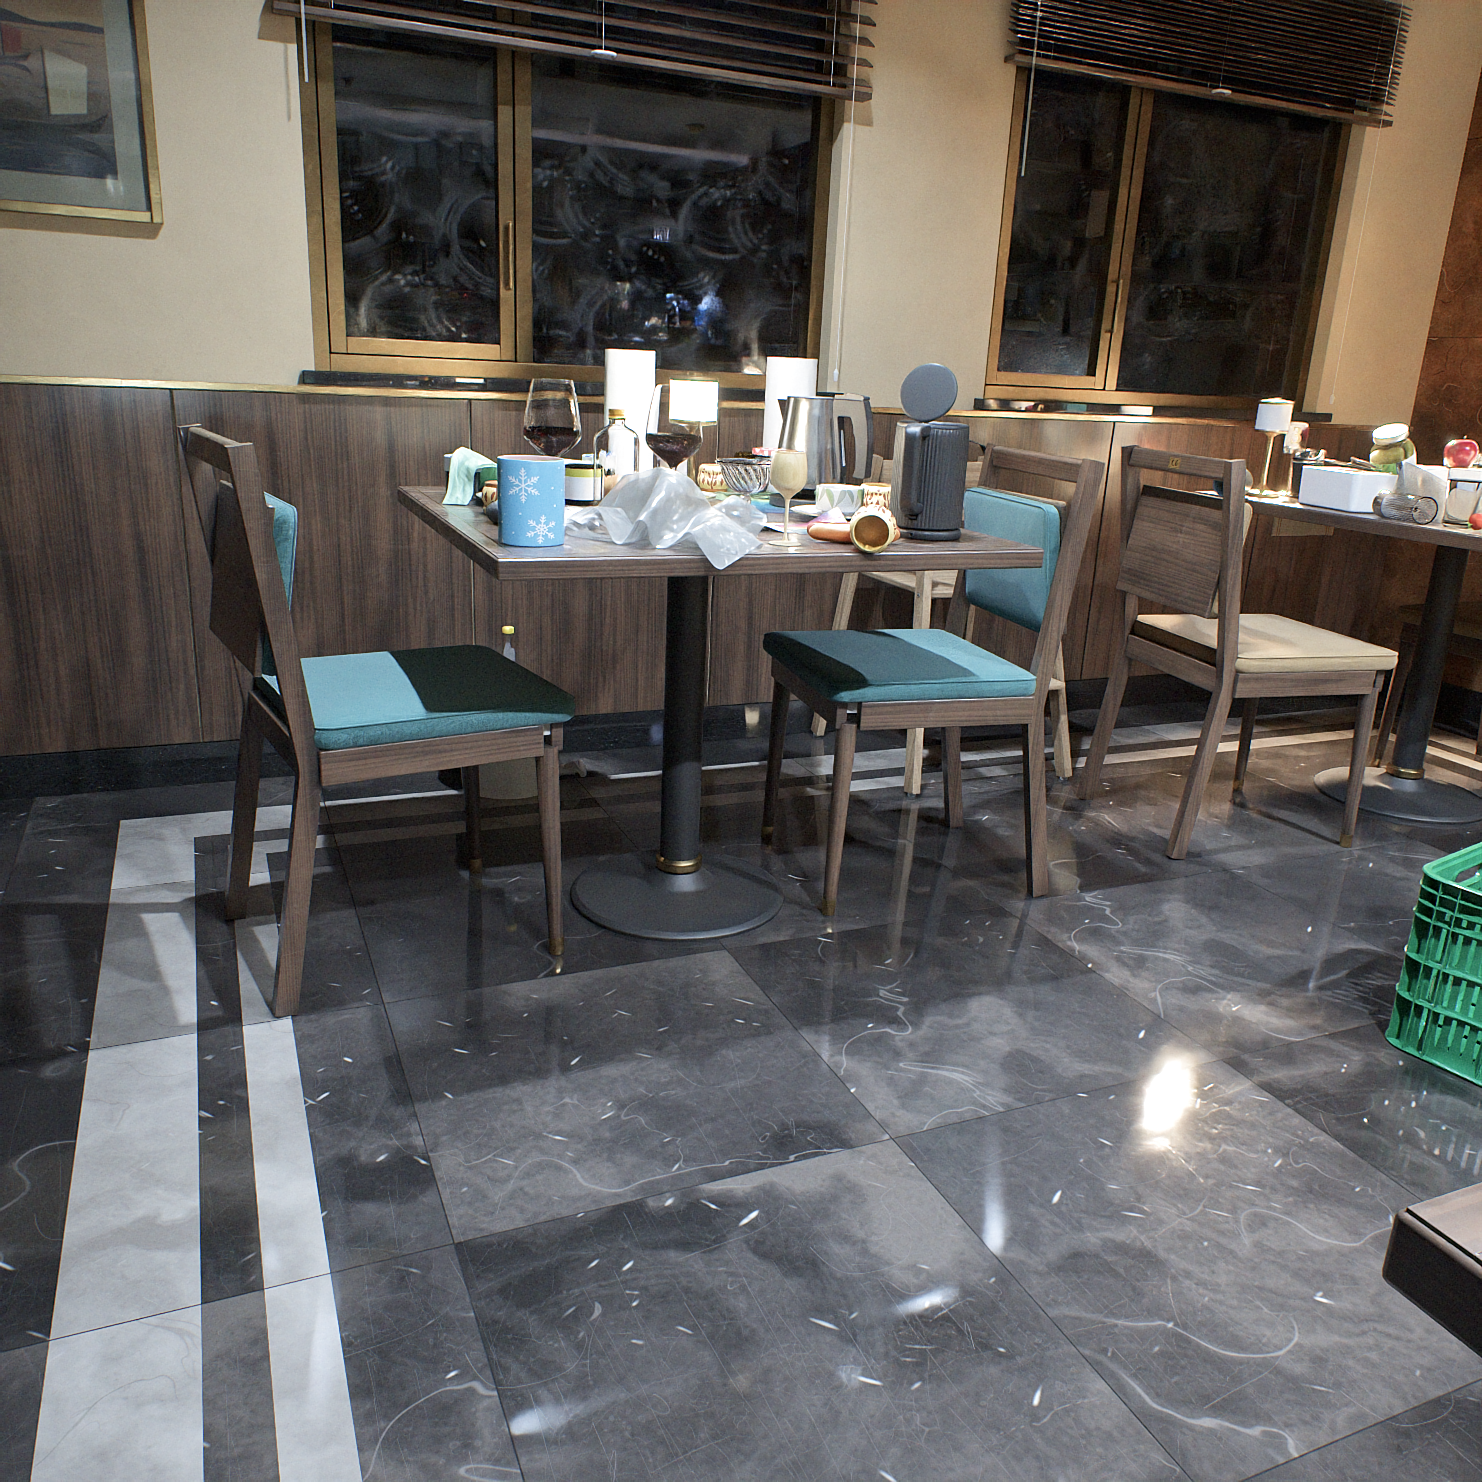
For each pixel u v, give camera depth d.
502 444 2.952
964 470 2.020
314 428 2.772
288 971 1.896
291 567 1.763
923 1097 1.789
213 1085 1.731
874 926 2.331
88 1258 1.397
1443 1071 1.929
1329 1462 1.213
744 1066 1.845
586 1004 1.998
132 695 2.779
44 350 2.533
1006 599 2.486
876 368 3.311
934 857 2.678
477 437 2.924
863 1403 1.254
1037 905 2.461
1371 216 3.852
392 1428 1.198
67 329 2.539
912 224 3.233
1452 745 3.750
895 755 3.374
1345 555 4.218
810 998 2.053
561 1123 1.686
